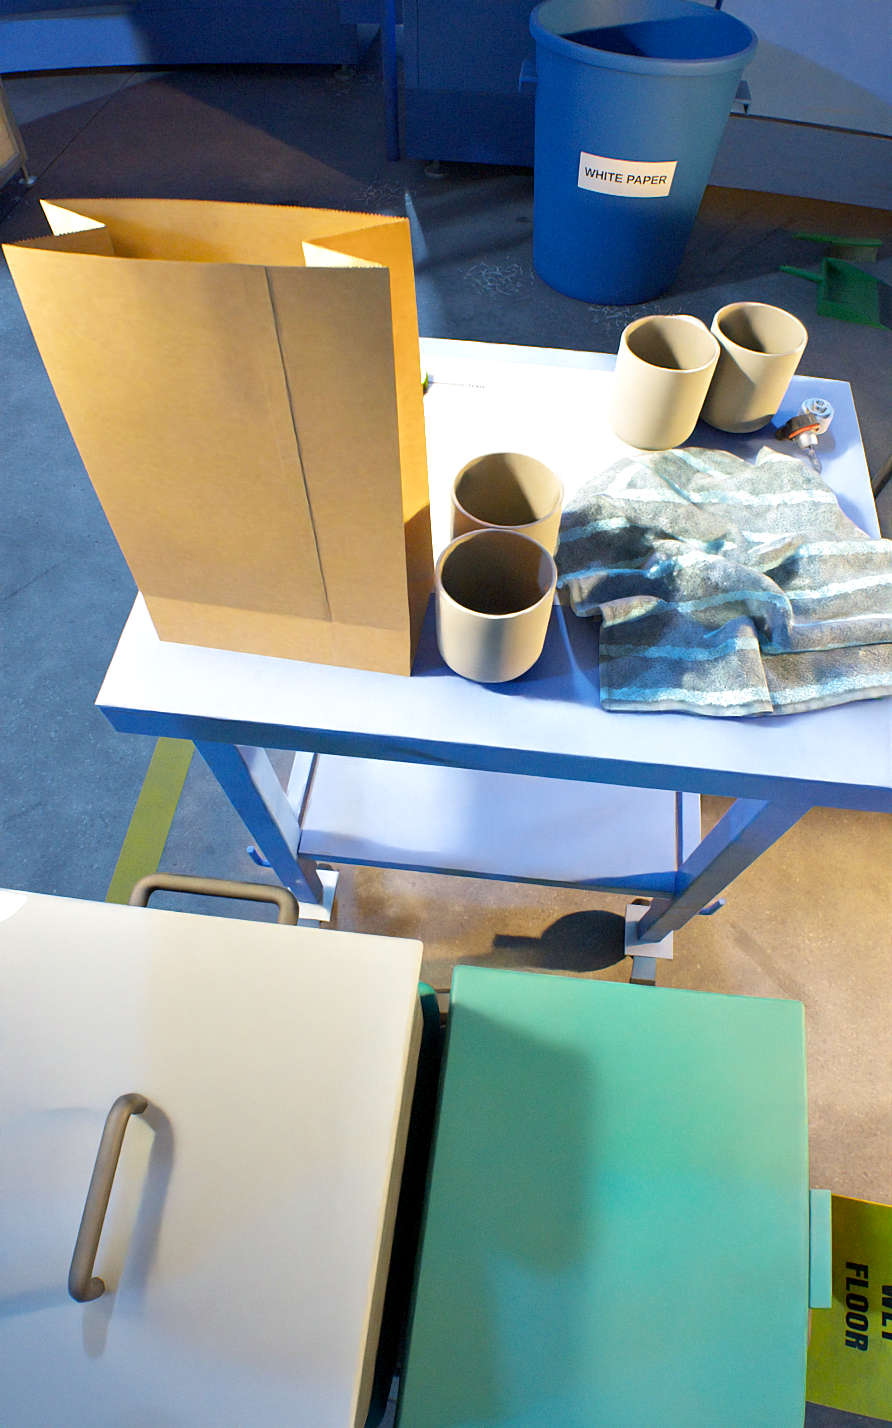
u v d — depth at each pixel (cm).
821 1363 99.7
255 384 43.1
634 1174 67.6
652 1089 71.0
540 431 78.3
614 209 189.6
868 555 68.7
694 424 75.1
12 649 159.6
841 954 133.9
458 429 78.2
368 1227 50.3
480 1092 70.7
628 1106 70.3
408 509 58.5
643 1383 59.8
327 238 38.7
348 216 39.3
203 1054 55.2
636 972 123.1
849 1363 95.4
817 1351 101.2
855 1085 123.8
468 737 62.3
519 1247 64.8
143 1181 51.2
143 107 276.1
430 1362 60.5
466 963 132.2
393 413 43.9
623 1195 66.8
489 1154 68.3
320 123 267.7
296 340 40.5
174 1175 51.4
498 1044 72.7
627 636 66.0
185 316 39.8
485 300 216.2
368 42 286.0
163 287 38.4
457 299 216.2
